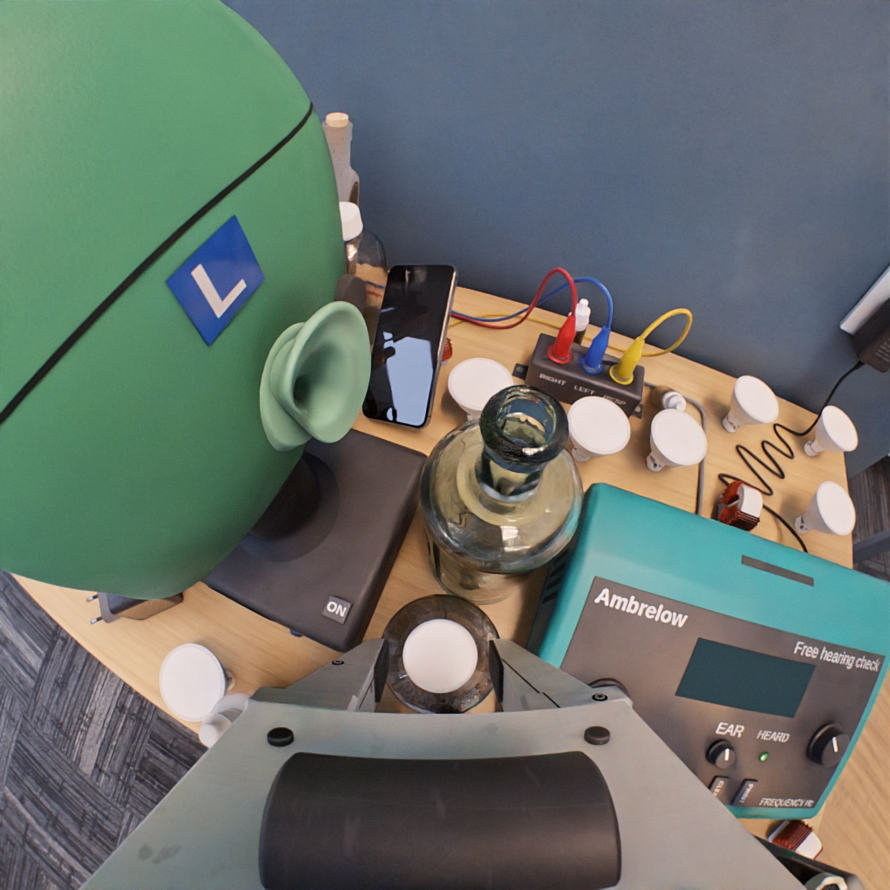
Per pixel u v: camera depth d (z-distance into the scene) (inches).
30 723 29.54
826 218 8.62
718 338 14.40
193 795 2.04
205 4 2.06
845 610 7.80
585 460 13.22
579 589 8.57
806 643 7.70
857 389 12.82
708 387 15.02
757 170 8.66
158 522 3.55
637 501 9.19
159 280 2.56
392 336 13.24
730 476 13.08
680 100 8.04
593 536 8.79
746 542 8.71
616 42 7.35
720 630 8.06
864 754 10.54
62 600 10.42
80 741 30.02
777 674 7.71
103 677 33.94
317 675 5.04
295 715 3.43
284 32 9.00
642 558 8.56
